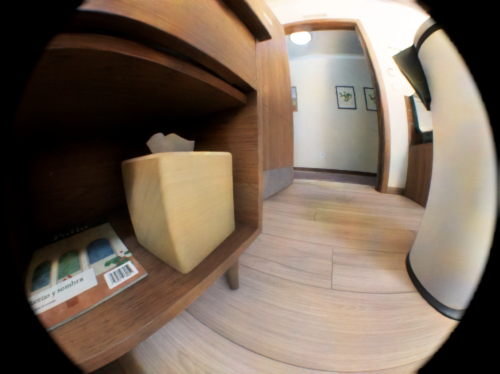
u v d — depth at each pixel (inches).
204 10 2.63
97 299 2.17
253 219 9.49
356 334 4.51
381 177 38.54
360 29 22.70
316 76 87.21
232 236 8.38
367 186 51.00
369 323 4.86
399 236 14.00
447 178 4.05
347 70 72.67
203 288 4.85
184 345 4.91
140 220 5.72
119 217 9.81
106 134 8.70
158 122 9.67
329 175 84.49
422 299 3.49
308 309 8.01
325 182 60.88
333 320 6.42
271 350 5.06
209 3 2.58
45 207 3.60
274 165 38.45
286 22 37.45
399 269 8.46
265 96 30.51
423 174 21.94
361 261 11.94
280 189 44.31
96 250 4.72
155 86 4.29
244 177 9.16
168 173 4.28
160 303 3.35
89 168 8.30
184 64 3.74
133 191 5.42
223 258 6.33
